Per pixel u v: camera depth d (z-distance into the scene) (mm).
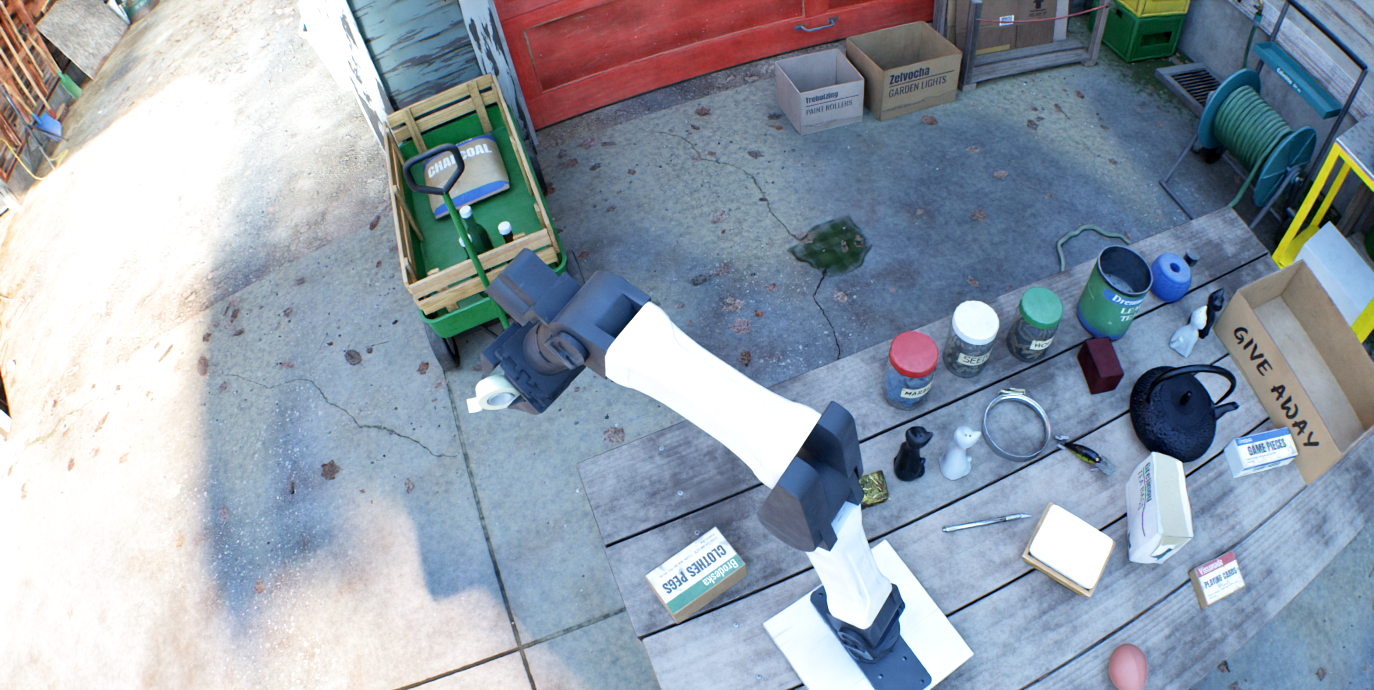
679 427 1191
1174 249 1270
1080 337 1195
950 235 2351
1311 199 1661
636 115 2791
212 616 1955
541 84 2641
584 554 1958
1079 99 2670
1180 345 1143
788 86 2545
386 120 2332
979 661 964
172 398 2400
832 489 680
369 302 2477
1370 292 1714
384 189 2768
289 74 3449
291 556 2033
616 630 1852
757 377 2162
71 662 1895
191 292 2669
